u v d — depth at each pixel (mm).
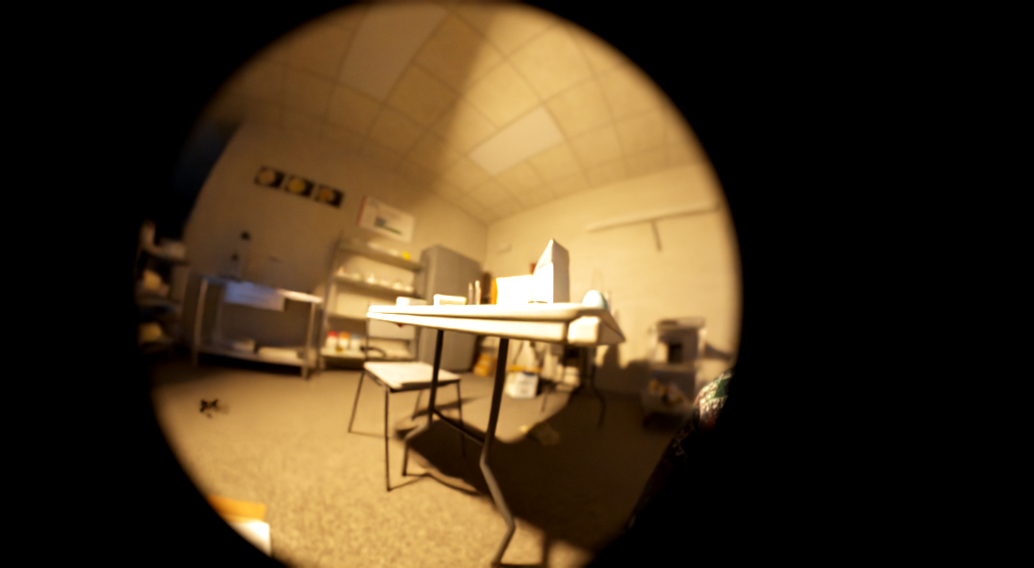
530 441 1017
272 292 1355
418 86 1363
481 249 3906
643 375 1489
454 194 3181
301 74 1039
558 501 485
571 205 2573
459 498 561
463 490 610
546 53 798
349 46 864
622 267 1906
